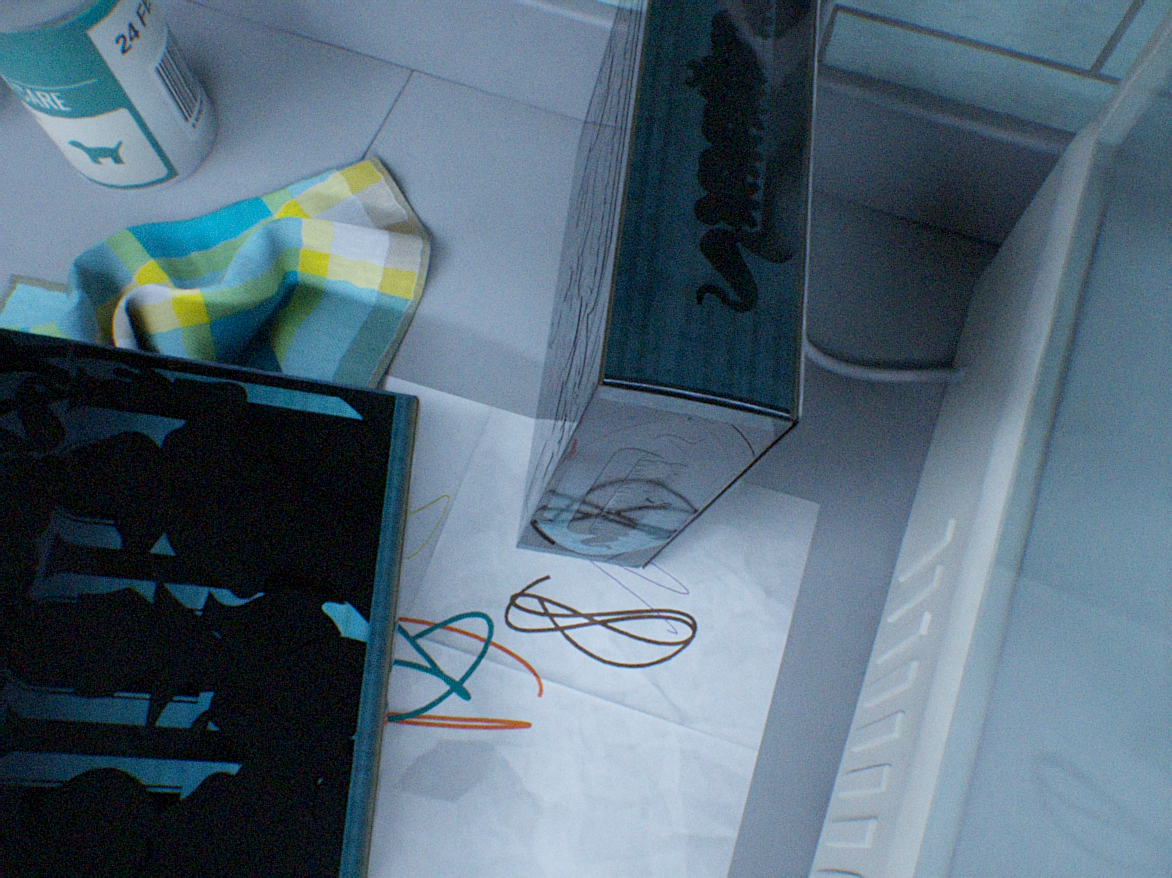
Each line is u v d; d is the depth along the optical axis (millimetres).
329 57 513
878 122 418
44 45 393
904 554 374
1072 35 360
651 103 278
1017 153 404
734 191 271
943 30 378
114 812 296
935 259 458
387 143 491
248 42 518
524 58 466
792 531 410
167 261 451
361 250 444
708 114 278
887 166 439
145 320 414
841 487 417
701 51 287
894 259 459
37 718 299
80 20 392
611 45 387
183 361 358
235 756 312
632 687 387
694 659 391
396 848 367
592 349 267
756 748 378
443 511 417
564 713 384
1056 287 311
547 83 475
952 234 463
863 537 409
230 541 337
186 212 478
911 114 407
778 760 376
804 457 423
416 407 379
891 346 442
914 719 278
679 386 246
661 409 254
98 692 307
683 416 256
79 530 324
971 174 424
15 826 287
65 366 344
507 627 398
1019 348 310
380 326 449
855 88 410
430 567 408
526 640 395
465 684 389
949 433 371
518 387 438
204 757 309
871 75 411
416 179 482
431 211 475
